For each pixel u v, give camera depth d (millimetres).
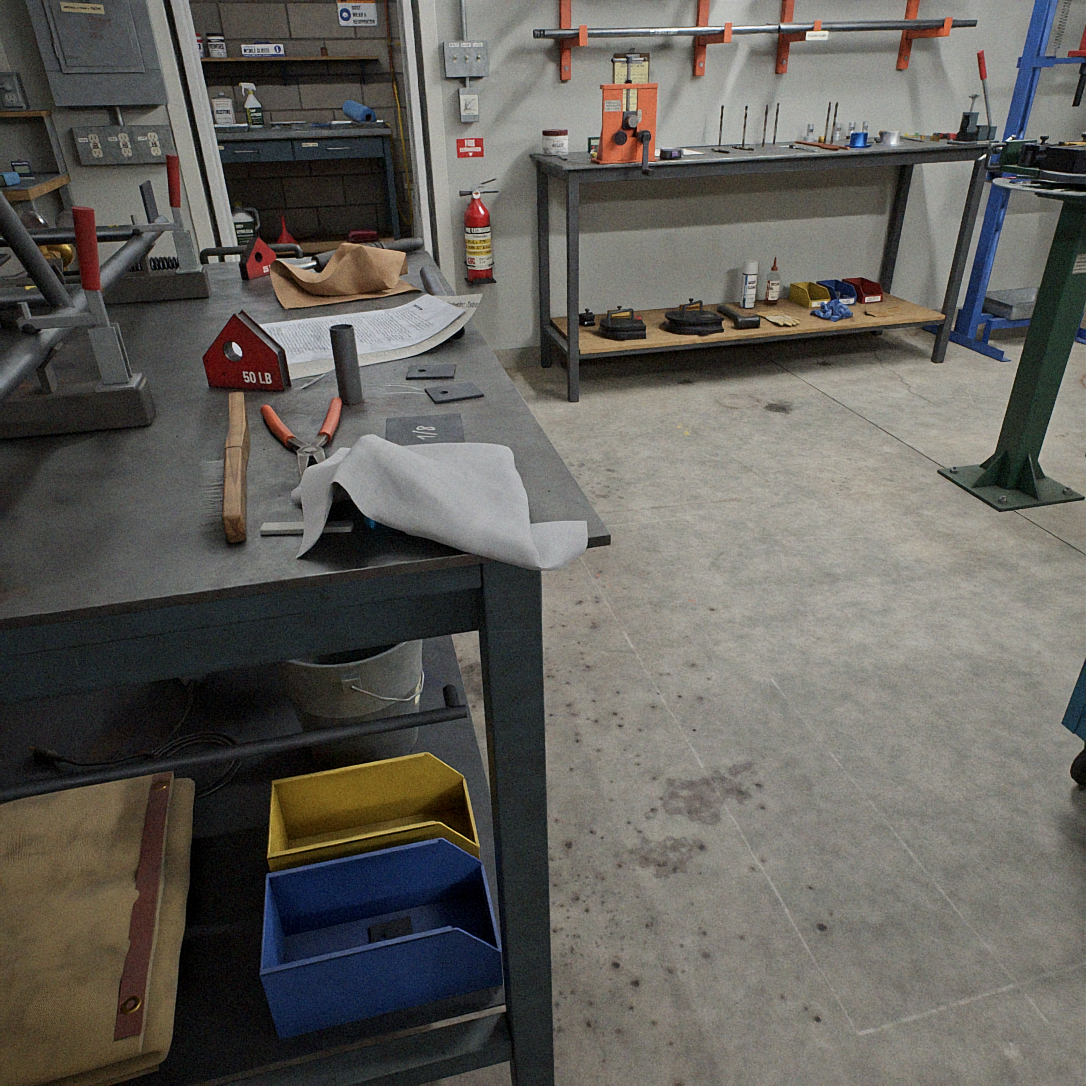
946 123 3832
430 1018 1029
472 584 678
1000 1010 1222
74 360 1049
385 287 1317
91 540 641
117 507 689
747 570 2287
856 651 1963
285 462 762
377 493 606
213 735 1468
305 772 1393
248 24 5252
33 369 758
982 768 1634
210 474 711
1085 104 3948
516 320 3793
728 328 3588
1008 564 2286
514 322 3795
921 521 2509
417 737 1460
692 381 3665
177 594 572
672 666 1928
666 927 1346
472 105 3289
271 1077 978
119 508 687
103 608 564
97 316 800
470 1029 1020
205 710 1535
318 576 591
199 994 1064
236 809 1327
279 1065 1175
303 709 1305
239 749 660
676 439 3100
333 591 650
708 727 1748
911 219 4015
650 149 3037
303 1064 990
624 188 3629
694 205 3736
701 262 3869
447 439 794
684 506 2627
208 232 3326
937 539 2413
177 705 1549
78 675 689
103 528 657
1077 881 1409
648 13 3331
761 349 4052
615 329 3457
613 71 3394
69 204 3140
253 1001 1054
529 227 3612
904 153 3299
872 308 3749
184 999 1058
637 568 2308
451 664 1638
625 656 1964
